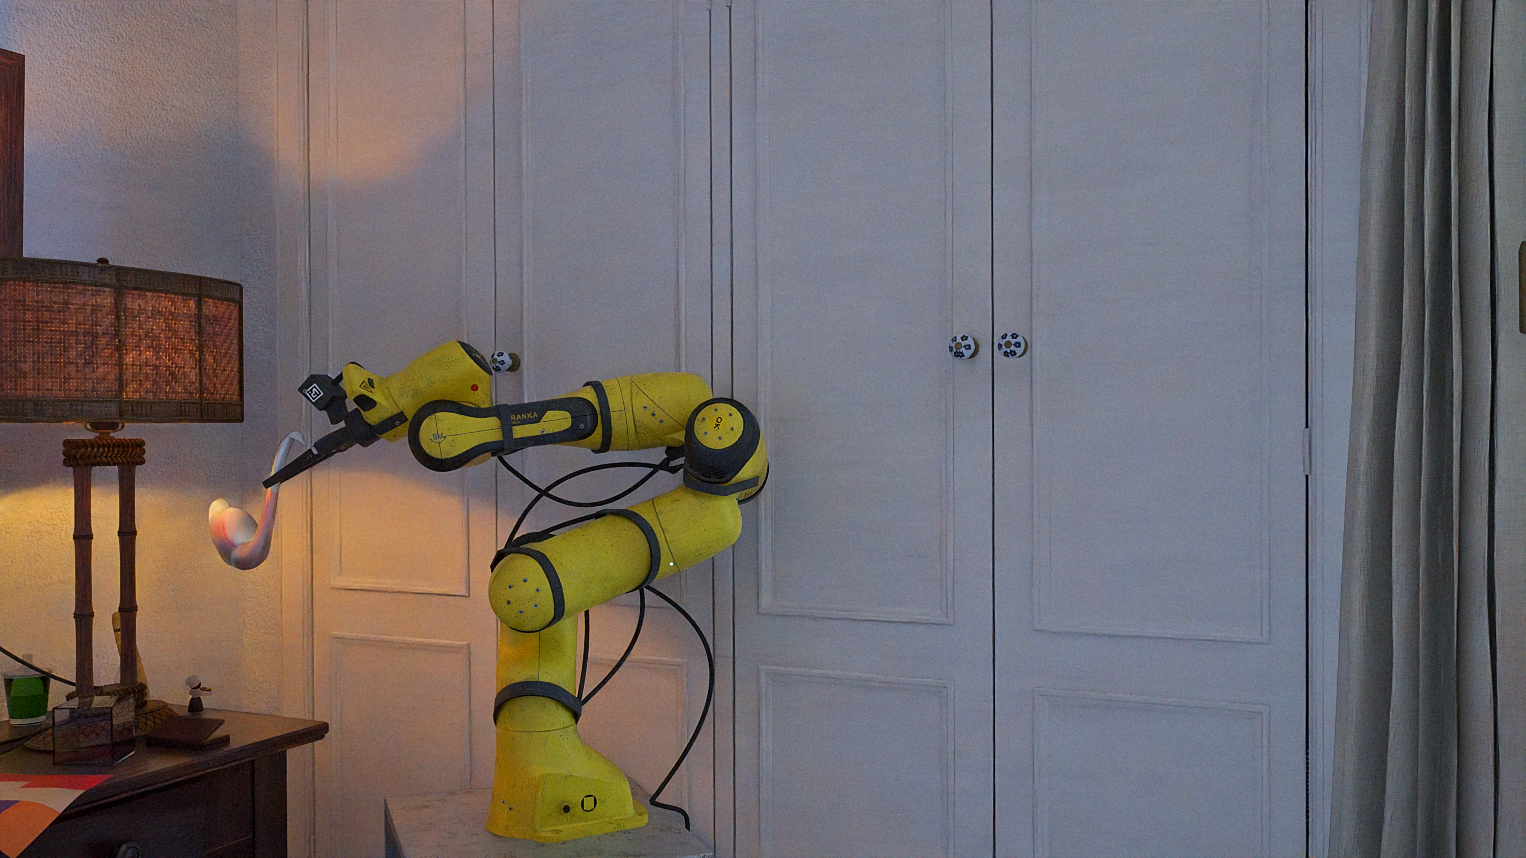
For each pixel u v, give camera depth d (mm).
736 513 1810
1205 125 1745
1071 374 1824
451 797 1959
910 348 1922
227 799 1882
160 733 1845
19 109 2042
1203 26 1745
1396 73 1513
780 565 2015
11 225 2038
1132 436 1790
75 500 1875
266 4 2452
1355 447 1550
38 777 1675
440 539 2289
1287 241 1704
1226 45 1733
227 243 2462
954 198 1892
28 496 2097
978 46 1874
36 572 2109
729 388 2047
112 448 1901
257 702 2481
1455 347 1466
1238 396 1731
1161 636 1770
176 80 2357
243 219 2483
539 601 1700
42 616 2119
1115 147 1795
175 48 2355
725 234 2047
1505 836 1455
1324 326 1677
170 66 2345
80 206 2182
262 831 1934
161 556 2327
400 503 2326
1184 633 1758
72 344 1768
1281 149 1706
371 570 2355
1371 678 1557
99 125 2214
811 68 1984
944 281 1895
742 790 2046
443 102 2276
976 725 1887
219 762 1805
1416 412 1507
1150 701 1777
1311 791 1697
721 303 2051
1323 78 1675
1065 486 1829
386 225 2332
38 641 2113
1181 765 1767
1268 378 1711
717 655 2061
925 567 1916
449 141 2272
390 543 2336
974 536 1885
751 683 2038
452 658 2281
